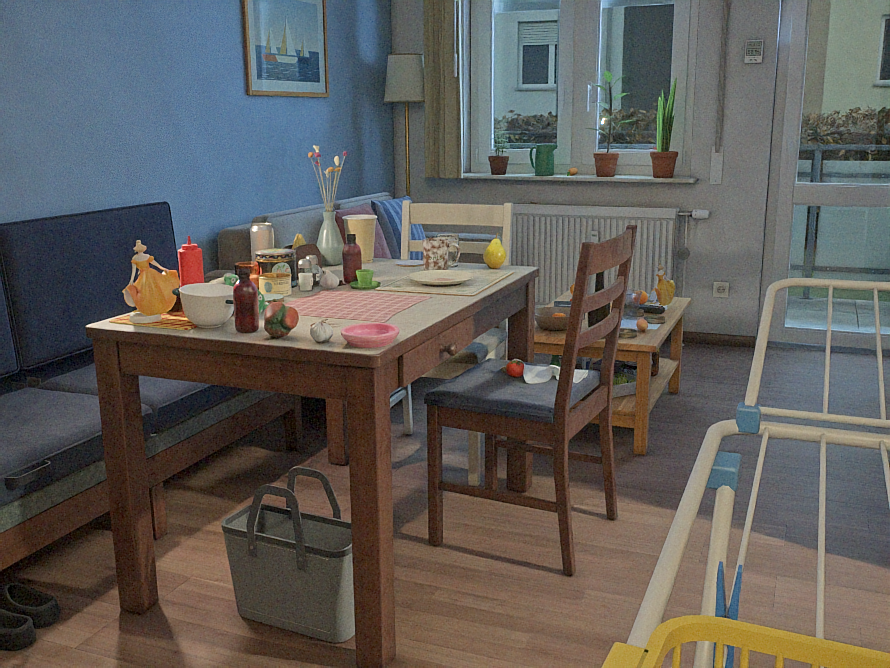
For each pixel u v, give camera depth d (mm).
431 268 2780
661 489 3020
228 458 3326
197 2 3602
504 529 2740
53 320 2861
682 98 4762
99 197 3198
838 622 2227
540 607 2306
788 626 2211
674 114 4673
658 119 4690
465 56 5091
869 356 4630
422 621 2247
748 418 942
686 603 2319
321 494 3003
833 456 3296
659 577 633
